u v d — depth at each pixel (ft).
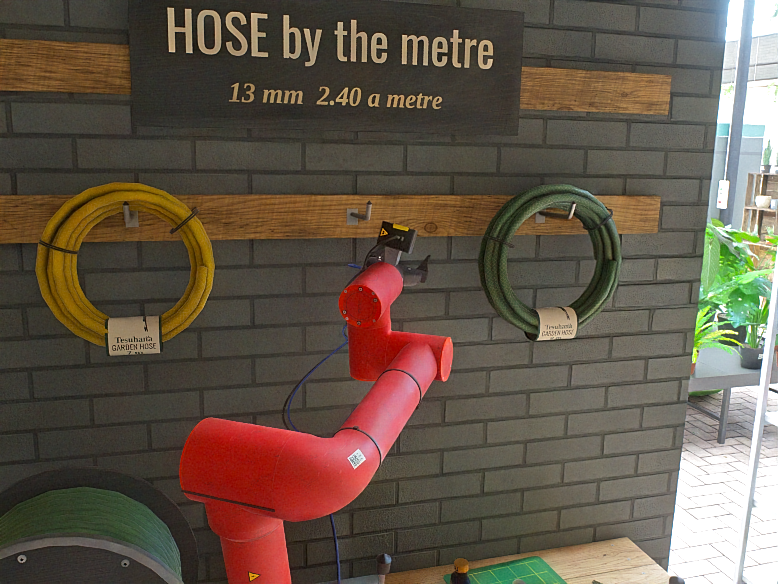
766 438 15.281
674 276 5.916
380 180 5.059
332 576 5.579
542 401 5.796
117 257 4.670
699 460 14.133
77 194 4.527
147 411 4.923
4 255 4.477
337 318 5.173
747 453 14.493
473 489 5.780
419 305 5.331
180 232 4.452
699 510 12.151
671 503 6.392
